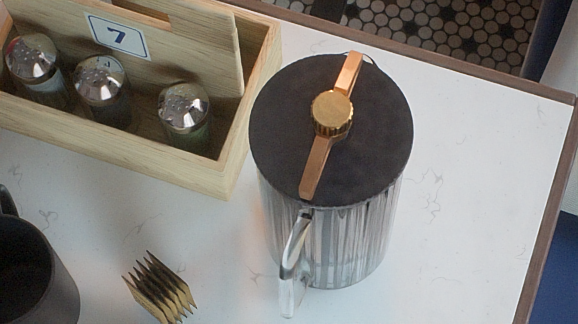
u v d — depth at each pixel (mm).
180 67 843
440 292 883
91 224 895
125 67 877
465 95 925
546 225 898
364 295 882
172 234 893
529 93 928
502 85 930
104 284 883
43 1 816
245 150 899
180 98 823
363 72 727
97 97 834
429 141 915
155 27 798
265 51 866
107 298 880
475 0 1782
